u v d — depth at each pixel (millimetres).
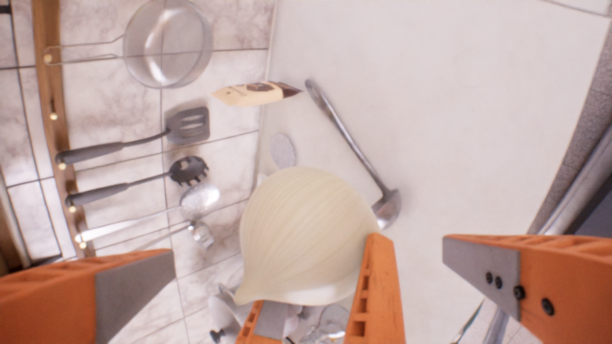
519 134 379
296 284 122
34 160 408
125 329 636
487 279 74
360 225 131
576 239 58
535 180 366
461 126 440
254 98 571
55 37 373
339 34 575
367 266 116
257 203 140
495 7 381
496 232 409
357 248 126
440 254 480
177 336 789
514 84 378
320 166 650
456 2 420
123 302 66
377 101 537
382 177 548
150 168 585
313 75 632
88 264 63
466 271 88
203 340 891
